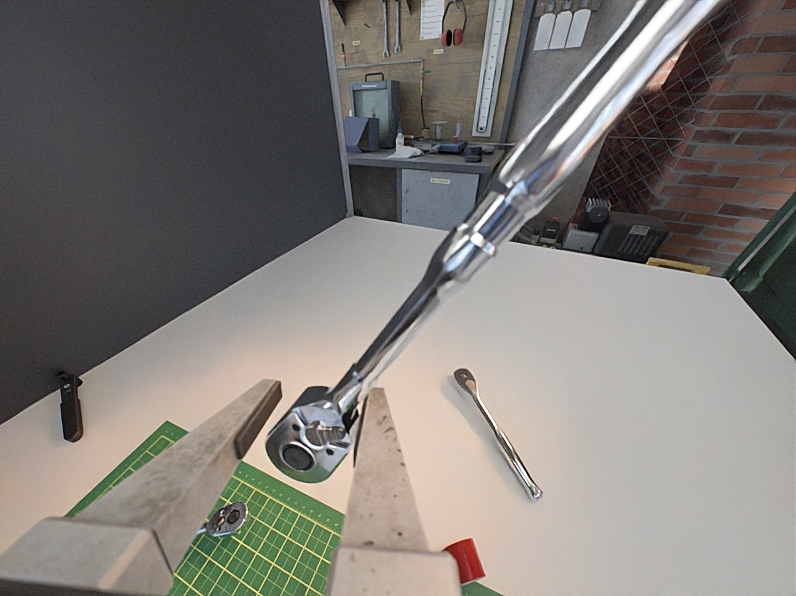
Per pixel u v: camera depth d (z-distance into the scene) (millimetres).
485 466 377
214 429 86
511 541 312
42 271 446
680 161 1465
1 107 370
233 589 285
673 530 314
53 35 392
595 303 659
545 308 650
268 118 737
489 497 348
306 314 658
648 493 344
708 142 1377
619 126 2888
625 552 300
